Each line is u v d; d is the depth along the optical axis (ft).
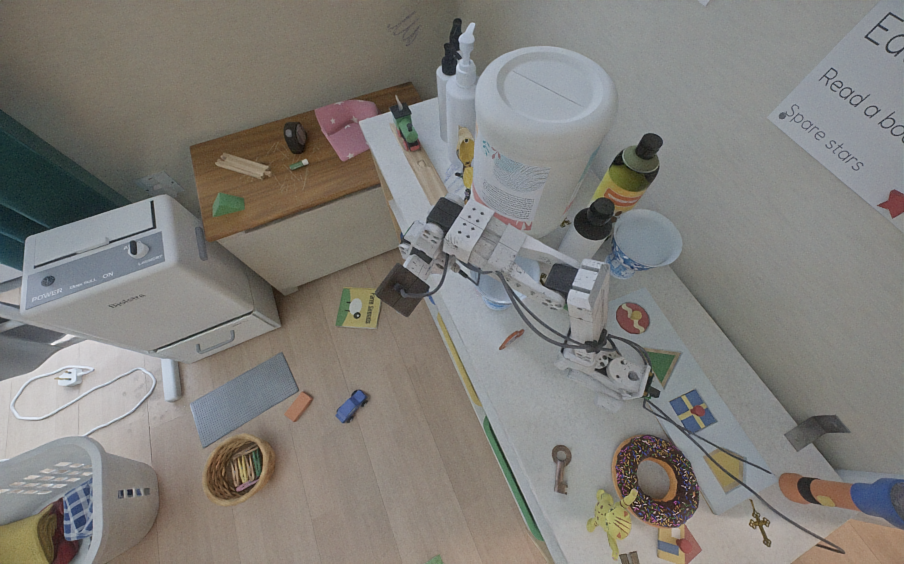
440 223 1.089
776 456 1.561
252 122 3.389
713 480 1.490
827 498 1.311
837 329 1.400
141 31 2.503
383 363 3.720
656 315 1.810
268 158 3.150
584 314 1.034
